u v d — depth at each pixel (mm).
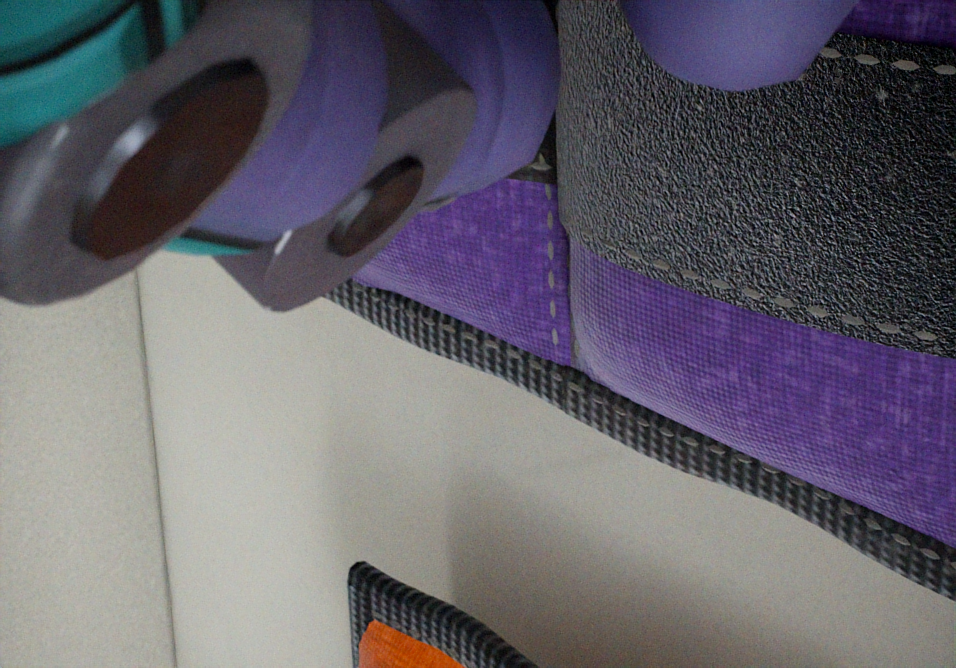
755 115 277
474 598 447
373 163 92
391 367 441
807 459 303
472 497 436
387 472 454
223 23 69
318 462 471
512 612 439
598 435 403
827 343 288
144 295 498
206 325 484
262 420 481
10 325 477
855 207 274
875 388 288
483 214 337
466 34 100
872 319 281
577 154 303
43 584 507
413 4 97
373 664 395
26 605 506
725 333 298
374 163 92
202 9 67
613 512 407
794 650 384
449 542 447
